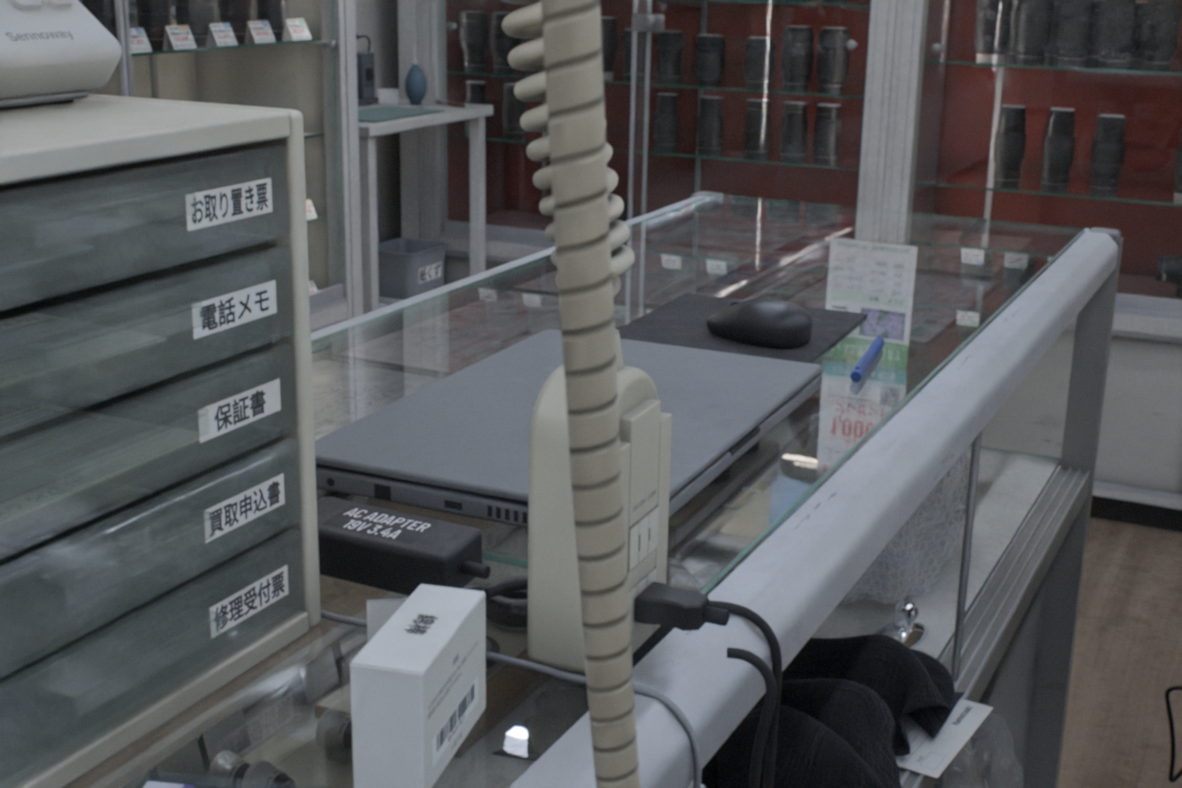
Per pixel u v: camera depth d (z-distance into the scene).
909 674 1.331
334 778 1.166
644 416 0.742
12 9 0.707
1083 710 2.652
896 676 1.335
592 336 0.477
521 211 4.500
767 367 1.197
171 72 3.387
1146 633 2.956
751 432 1.064
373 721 0.640
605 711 0.549
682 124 4.206
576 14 0.432
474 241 3.986
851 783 1.176
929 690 1.323
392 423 1.042
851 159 3.852
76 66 0.722
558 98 0.444
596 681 0.543
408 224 4.178
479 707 0.713
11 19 0.701
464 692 0.688
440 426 1.038
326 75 3.256
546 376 1.161
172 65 3.387
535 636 0.760
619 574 0.522
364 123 3.485
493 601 1.411
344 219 3.329
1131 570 3.256
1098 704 2.675
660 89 4.209
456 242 4.124
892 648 1.338
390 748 0.641
